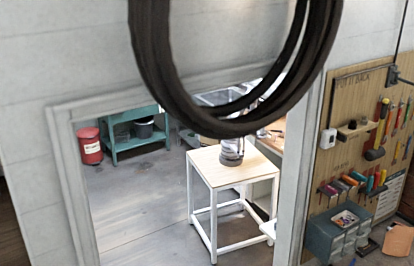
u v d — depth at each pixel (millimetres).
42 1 896
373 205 2151
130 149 5026
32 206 1079
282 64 1310
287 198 1799
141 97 1117
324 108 1581
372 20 1563
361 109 1727
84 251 1216
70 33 957
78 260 1222
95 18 976
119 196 4112
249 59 1296
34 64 940
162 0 823
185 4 1094
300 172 1685
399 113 1899
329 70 1529
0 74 908
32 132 1000
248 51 1281
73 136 1046
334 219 1827
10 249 3418
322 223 1811
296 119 1611
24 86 947
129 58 1066
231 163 3094
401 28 1641
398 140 2016
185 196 4099
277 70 1311
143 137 4827
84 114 1043
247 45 1269
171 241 3493
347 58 1569
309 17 1269
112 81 1065
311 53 1235
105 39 1010
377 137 1829
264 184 3815
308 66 1245
